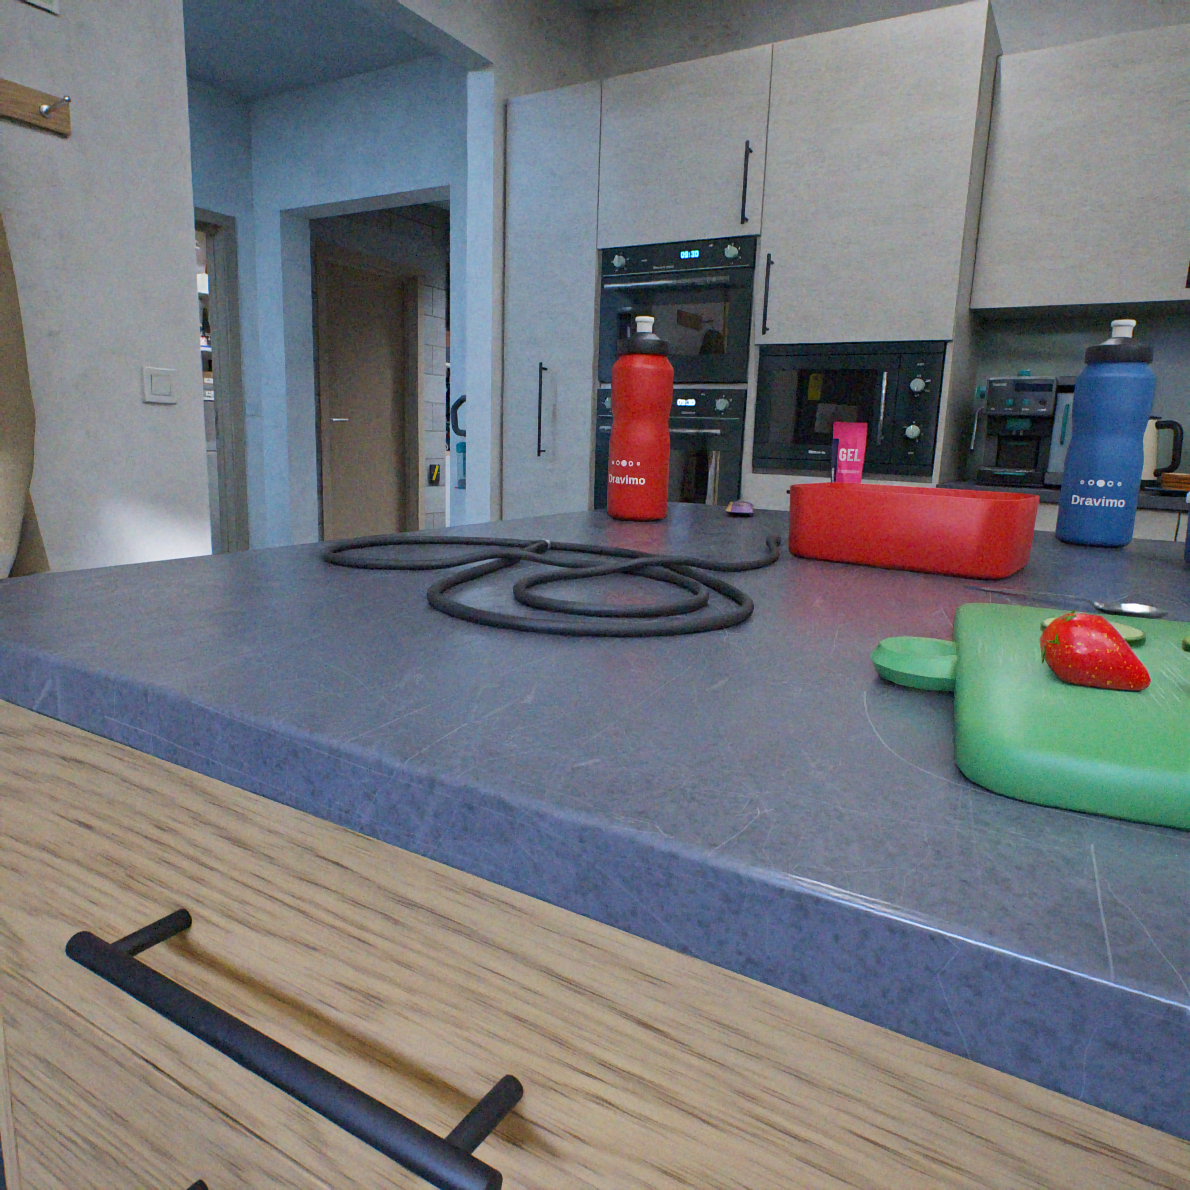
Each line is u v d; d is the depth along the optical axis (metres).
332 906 0.334
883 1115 0.226
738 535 0.873
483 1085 0.304
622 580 0.579
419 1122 0.325
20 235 1.749
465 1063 0.307
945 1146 0.218
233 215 4.489
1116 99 2.303
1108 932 0.175
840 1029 0.229
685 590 0.549
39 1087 0.499
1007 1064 0.173
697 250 2.713
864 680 0.355
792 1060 0.238
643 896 0.213
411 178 4.010
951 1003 0.177
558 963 0.277
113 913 0.424
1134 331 2.639
